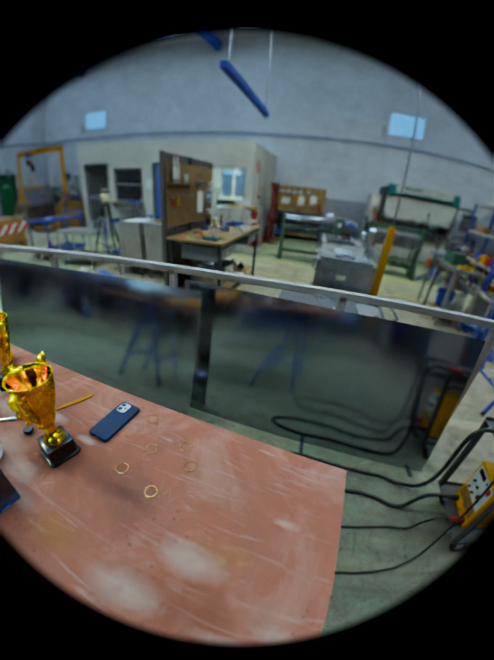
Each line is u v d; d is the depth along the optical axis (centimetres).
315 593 45.9
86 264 510.1
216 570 49.1
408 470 164.7
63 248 560.1
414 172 778.6
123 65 822.7
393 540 126.4
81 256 176.2
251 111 821.6
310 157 844.8
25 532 49.0
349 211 890.4
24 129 912.8
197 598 44.2
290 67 726.9
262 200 801.6
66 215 545.9
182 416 85.0
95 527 53.6
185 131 902.3
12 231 453.4
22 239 627.8
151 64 807.1
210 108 846.2
